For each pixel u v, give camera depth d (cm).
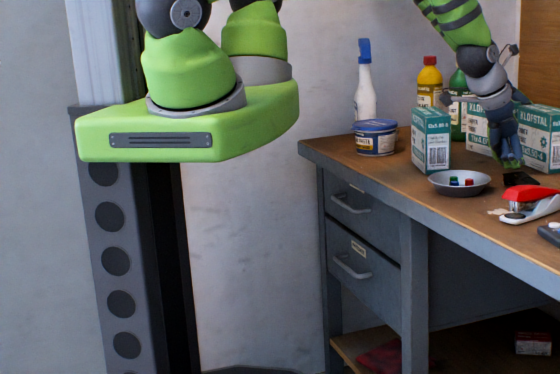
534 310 207.9
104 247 139.1
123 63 130.2
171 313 152.2
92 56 129.5
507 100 128.7
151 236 141.8
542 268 96.9
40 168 171.9
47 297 180.5
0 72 163.5
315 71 189.8
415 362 150.9
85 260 181.5
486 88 127.1
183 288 158.4
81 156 117.8
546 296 165.2
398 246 148.7
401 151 167.9
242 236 194.6
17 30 162.5
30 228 174.7
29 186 172.1
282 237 198.9
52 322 182.6
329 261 190.3
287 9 182.9
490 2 203.1
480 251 111.0
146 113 116.6
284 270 201.8
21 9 161.7
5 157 168.5
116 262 139.4
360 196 164.0
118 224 136.8
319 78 190.7
